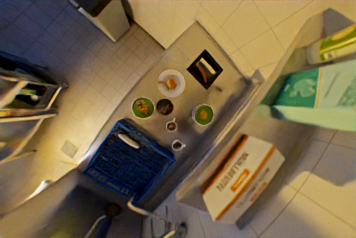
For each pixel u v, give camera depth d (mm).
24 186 1211
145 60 1387
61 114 1206
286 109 219
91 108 1313
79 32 1089
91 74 1239
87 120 1323
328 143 247
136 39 1304
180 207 554
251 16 418
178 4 624
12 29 938
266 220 252
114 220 555
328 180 208
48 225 363
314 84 177
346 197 180
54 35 1018
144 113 688
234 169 209
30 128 959
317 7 263
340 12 250
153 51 1390
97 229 451
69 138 1285
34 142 1152
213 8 507
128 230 558
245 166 193
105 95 1335
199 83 752
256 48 547
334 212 179
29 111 931
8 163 1124
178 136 784
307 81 194
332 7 250
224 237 298
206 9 540
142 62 1382
